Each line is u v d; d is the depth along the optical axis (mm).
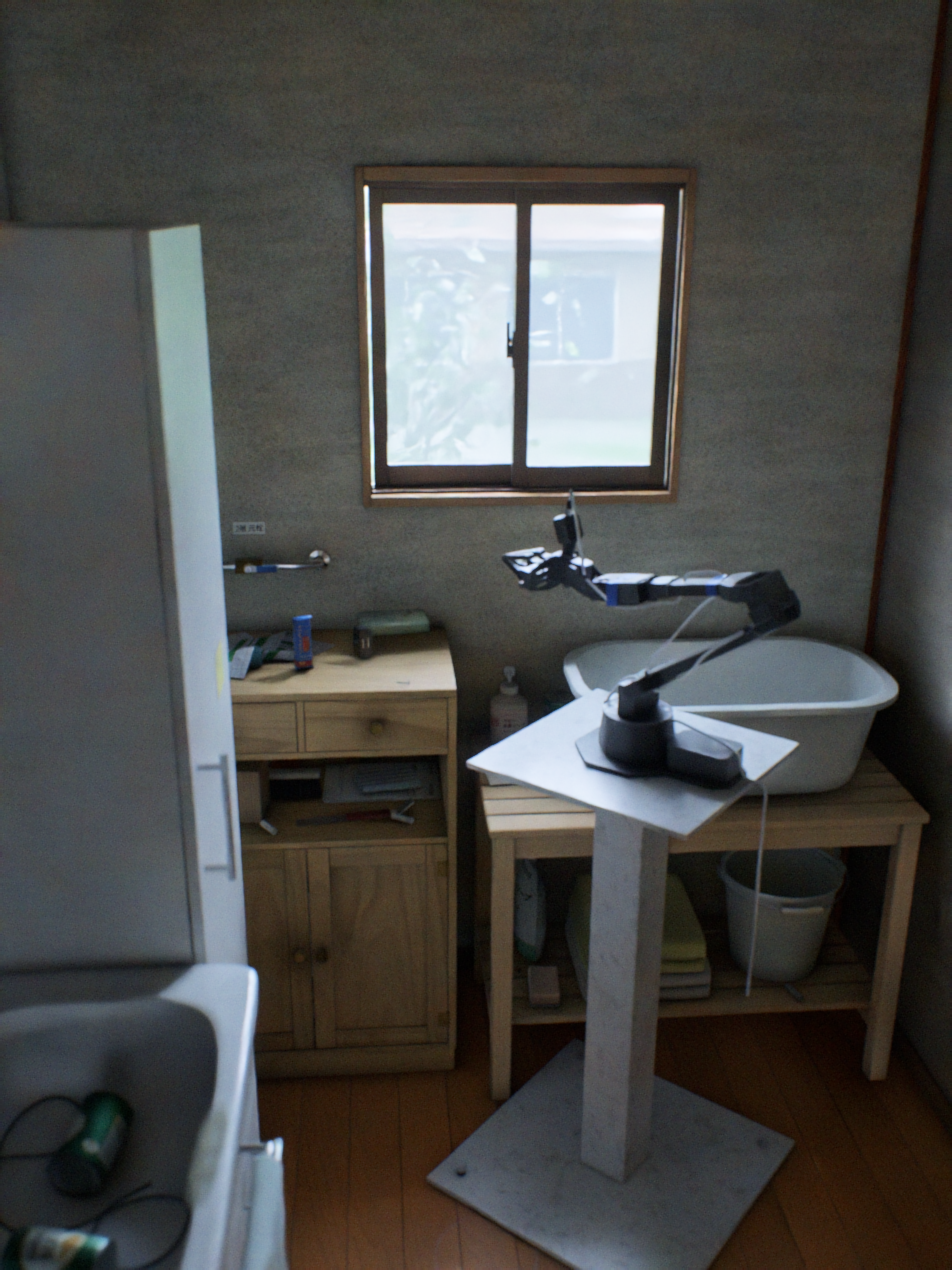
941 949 2577
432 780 2768
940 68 2488
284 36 2371
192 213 2462
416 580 2753
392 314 2627
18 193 2424
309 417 2615
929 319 2568
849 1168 2461
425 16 2379
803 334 2643
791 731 2465
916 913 2695
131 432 1513
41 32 2334
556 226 2563
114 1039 1680
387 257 2587
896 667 2770
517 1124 2557
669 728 2116
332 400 2607
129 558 1564
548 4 2390
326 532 2700
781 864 2895
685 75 2453
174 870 1716
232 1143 1419
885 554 2817
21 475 1519
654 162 2502
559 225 2563
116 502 1540
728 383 2665
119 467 1525
